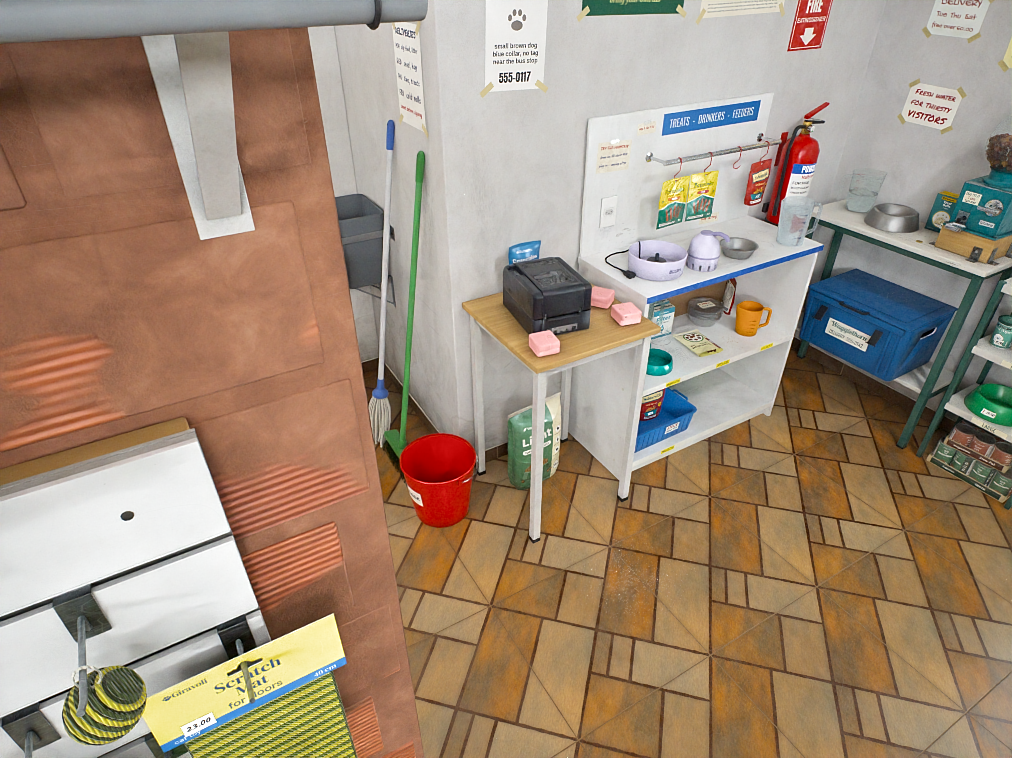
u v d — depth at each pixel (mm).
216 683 546
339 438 573
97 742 446
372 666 769
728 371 3124
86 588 476
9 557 430
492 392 2542
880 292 2785
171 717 537
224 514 502
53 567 450
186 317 452
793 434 2875
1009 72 2310
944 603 2133
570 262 2415
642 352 2127
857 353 2764
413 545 2343
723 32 2250
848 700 1858
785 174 2641
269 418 526
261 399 517
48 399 432
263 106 412
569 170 2204
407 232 2410
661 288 2181
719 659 1966
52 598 477
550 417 2466
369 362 3278
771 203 2748
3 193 365
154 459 449
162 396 471
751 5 2253
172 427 473
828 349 2884
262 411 520
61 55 349
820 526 2417
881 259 2923
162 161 398
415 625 2066
